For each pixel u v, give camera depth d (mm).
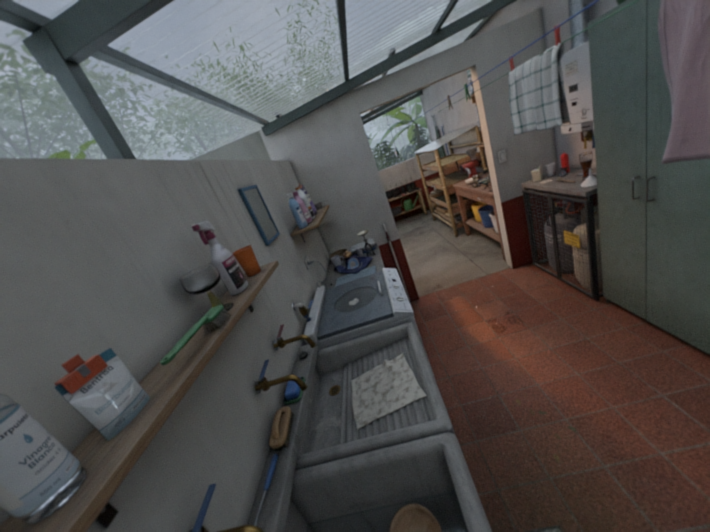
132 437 427
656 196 1520
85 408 423
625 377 1639
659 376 1579
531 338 2144
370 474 834
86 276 565
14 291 452
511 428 1612
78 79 745
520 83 1317
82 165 637
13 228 478
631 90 1461
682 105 463
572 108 2125
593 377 1706
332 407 1237
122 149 810
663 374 1581
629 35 1382
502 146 2653
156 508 546
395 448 834
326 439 1100
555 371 1830
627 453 1326
